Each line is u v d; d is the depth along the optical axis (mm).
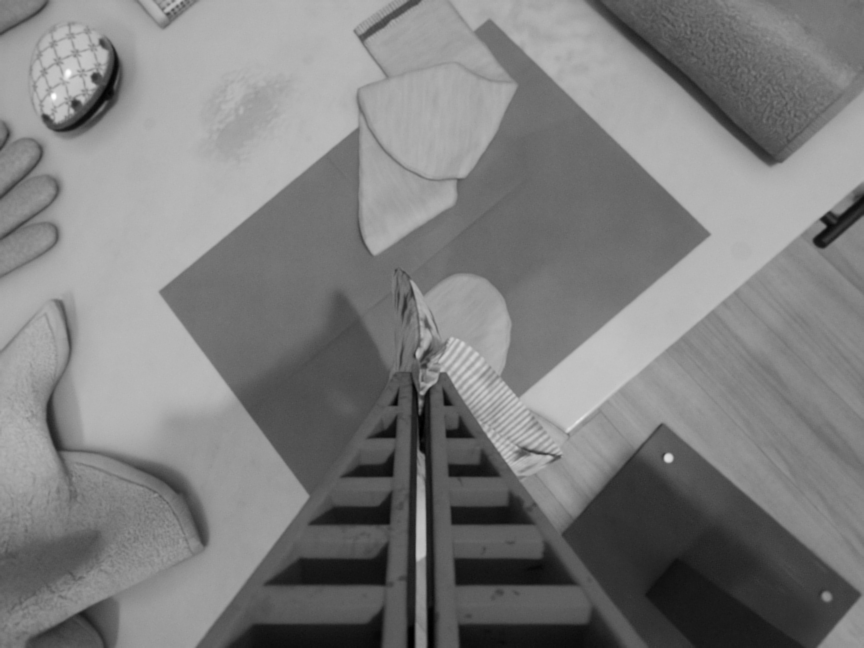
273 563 79
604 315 352
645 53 379
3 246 392
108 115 415
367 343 365
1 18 425
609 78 379
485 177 375
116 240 397
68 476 361
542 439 160
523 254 364
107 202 403
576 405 346
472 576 86
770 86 328
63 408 381
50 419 381
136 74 418
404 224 364
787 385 1179
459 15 396
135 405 376
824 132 358
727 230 354
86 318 390
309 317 372
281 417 363
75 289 394
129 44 423
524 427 156
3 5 424
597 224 362
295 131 397
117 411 377
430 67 379
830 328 1189
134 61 420
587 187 367
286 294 377
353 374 363
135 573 331
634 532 1152
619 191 364
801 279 1211
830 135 357
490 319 357
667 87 373
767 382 1184
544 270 361
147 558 332
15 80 428
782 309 1205
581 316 354
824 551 1122
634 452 1189
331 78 400
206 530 358
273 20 413
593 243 361
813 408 1167
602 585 1142
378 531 84
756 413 1177
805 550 1114
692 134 366
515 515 92
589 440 1203
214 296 382
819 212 350
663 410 1197
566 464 1200
